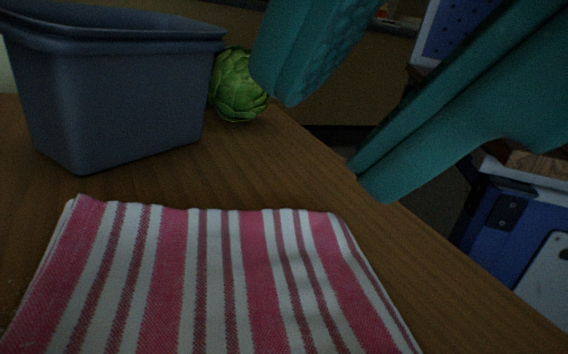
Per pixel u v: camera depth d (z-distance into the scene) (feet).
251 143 1.589
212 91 1.639
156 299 0.695
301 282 0.809
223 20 5.698
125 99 1.087
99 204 0.835
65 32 0.837
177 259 0.803
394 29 7.242
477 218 1.310
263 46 0.180
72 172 1.073
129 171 1.177
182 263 0.795
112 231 0.807
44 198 0.968
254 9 5.758
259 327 0.679
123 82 1.055
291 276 0.820
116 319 0.639
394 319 0.730
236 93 1.614
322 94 7.310
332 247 0.939
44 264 0.703
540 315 0.926
